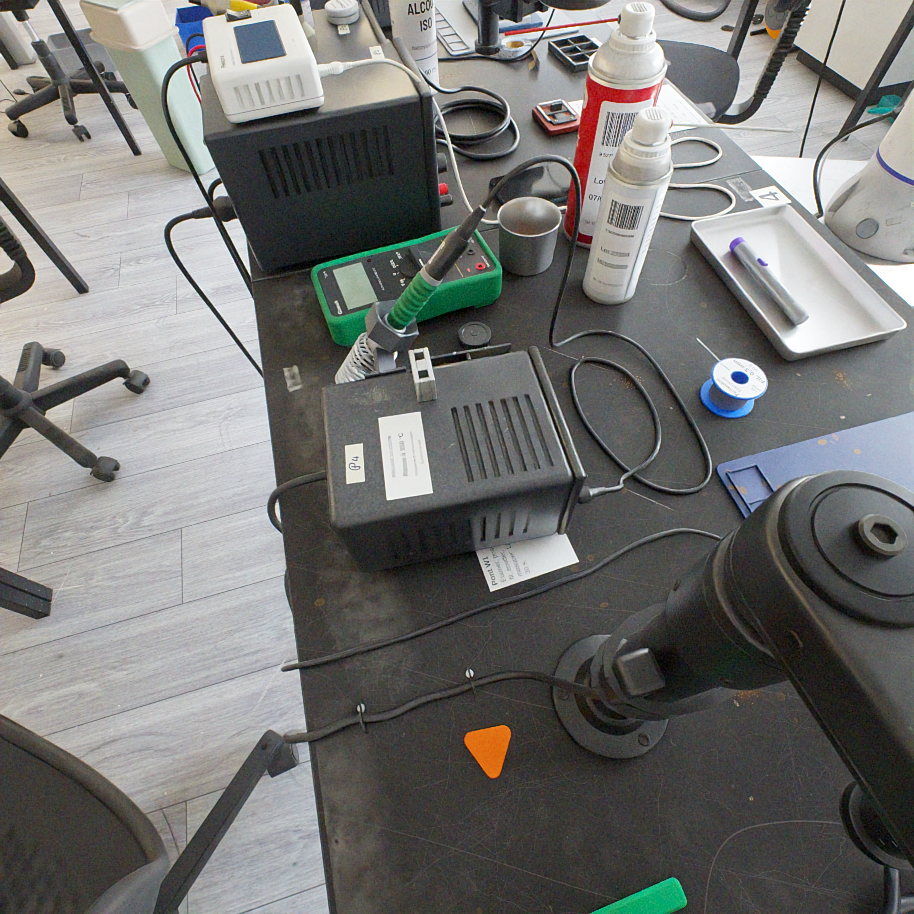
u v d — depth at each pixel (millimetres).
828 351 511
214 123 484
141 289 1720
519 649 384
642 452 467
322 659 378
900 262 847
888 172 796
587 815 331
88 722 1048
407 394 380
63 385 1360
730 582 144
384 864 322
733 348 525
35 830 529
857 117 1921
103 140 2226
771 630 131
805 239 598
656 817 329
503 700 367
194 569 1207
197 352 1563
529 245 555
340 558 427
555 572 413
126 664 1104
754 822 325
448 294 536
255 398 1462
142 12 1635
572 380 507
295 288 598
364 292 531
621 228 486
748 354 520
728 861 316
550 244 565
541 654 382
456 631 393
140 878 377
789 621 124
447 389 381
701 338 534
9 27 2532
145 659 1107
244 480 1326
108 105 1986
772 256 589
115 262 1799
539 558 419
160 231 1879
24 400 1310
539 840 325
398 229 604
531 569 415
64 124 2312
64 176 2093
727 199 651
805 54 2297
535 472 342
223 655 1105
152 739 1028
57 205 1990
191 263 1779
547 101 793
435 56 780
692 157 701
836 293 555
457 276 539
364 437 362
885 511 122
